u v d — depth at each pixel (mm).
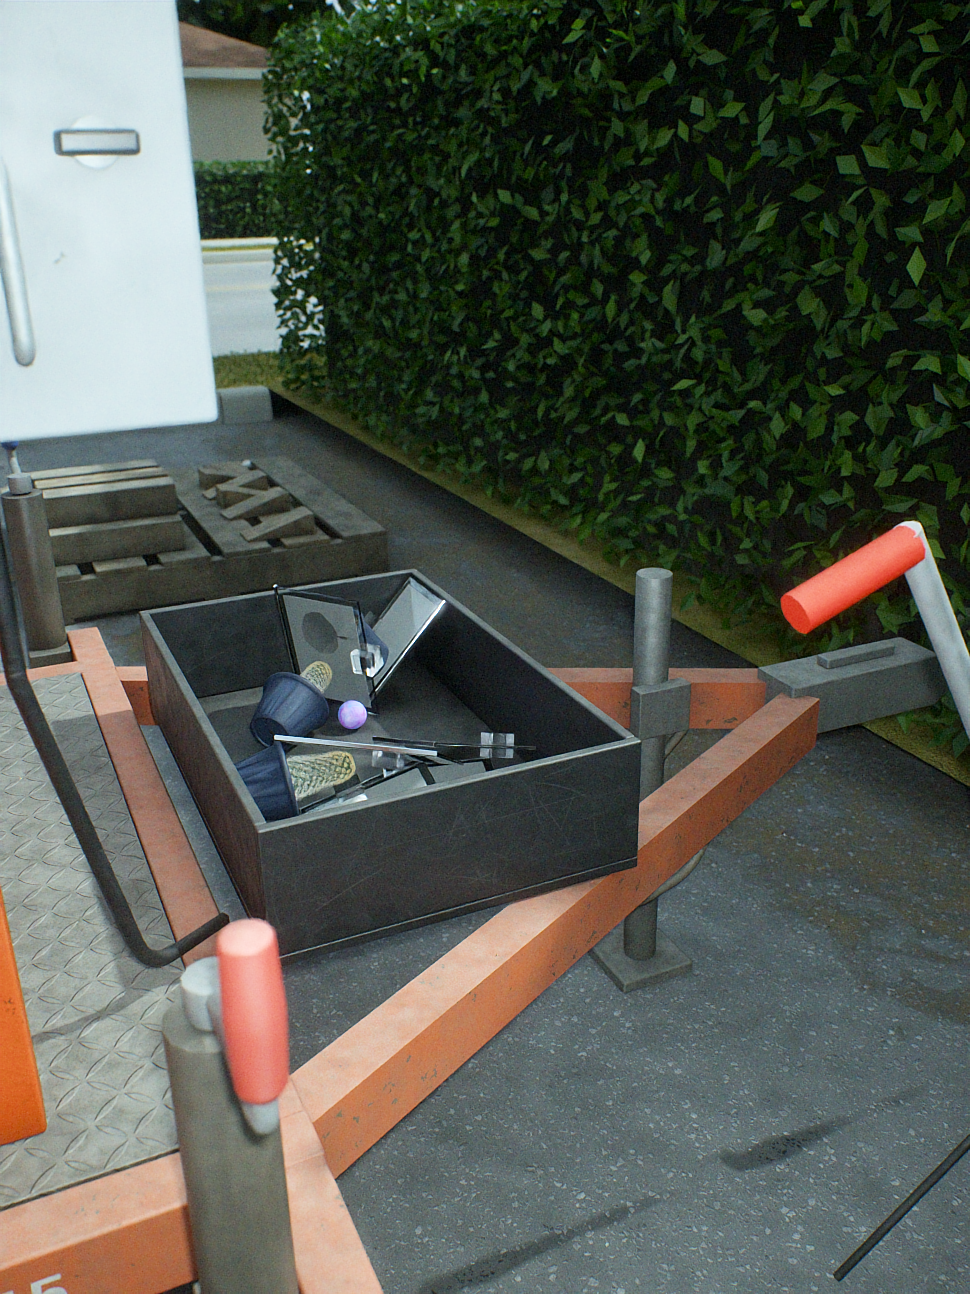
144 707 1666
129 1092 899
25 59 574
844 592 782
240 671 1568
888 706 1643
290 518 3395
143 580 3185
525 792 1094
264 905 1018
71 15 576
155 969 1038
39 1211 799
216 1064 614
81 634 1810
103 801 1319
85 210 607
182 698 1261
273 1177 662
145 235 624
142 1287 813
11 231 563
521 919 1110
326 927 1050
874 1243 1240
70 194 602
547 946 1107
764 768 1452
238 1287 675
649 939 1729
